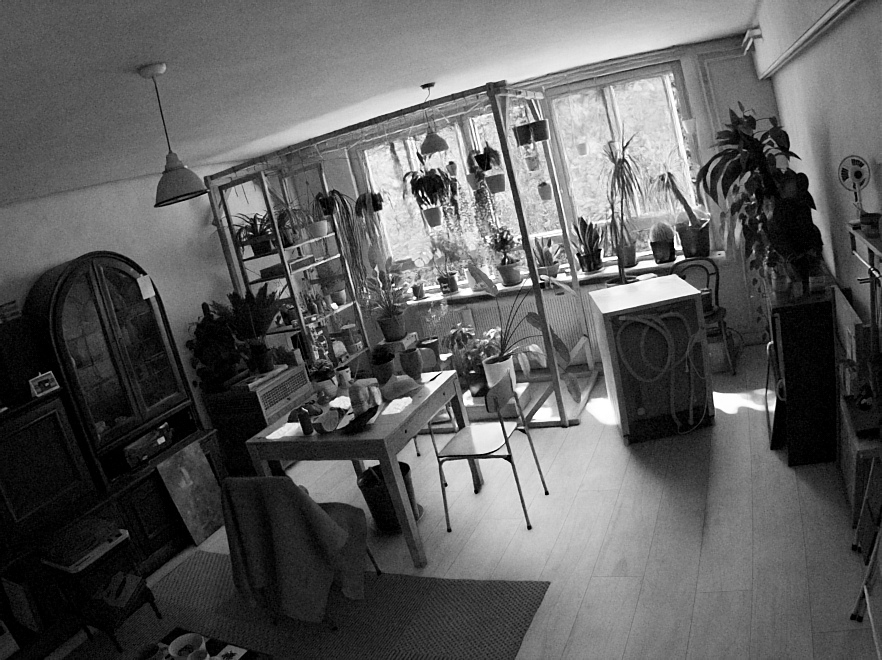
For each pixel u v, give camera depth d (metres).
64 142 2.511
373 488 3.466
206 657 1.918
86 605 3.078
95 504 3.308
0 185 2.813
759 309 3.027
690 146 4.735
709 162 3.548
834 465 2.919
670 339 3.628
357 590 2.923
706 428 3.793
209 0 1.518
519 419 4.740
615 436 4.050
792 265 3.160
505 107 4.052
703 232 4.665
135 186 4.434
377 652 2.523
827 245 3.198
